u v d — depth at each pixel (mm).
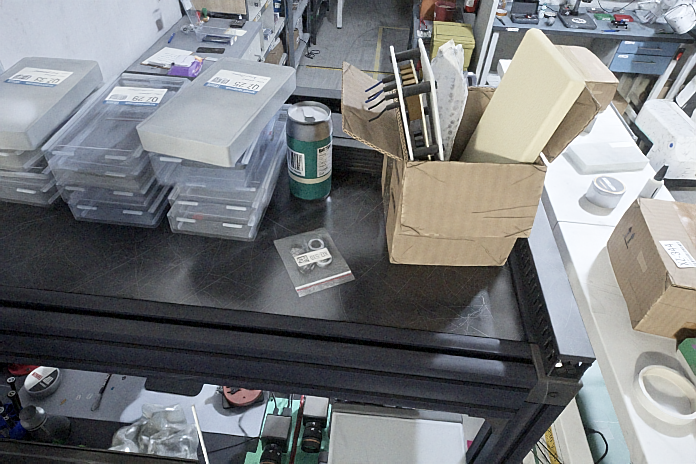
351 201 564
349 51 4588
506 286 473
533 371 399
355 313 440
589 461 874
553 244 468
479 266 492
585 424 992
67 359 458
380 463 530
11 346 443
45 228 506
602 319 822
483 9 3285
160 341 411
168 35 2358
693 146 2880
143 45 2225
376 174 600
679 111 3087
